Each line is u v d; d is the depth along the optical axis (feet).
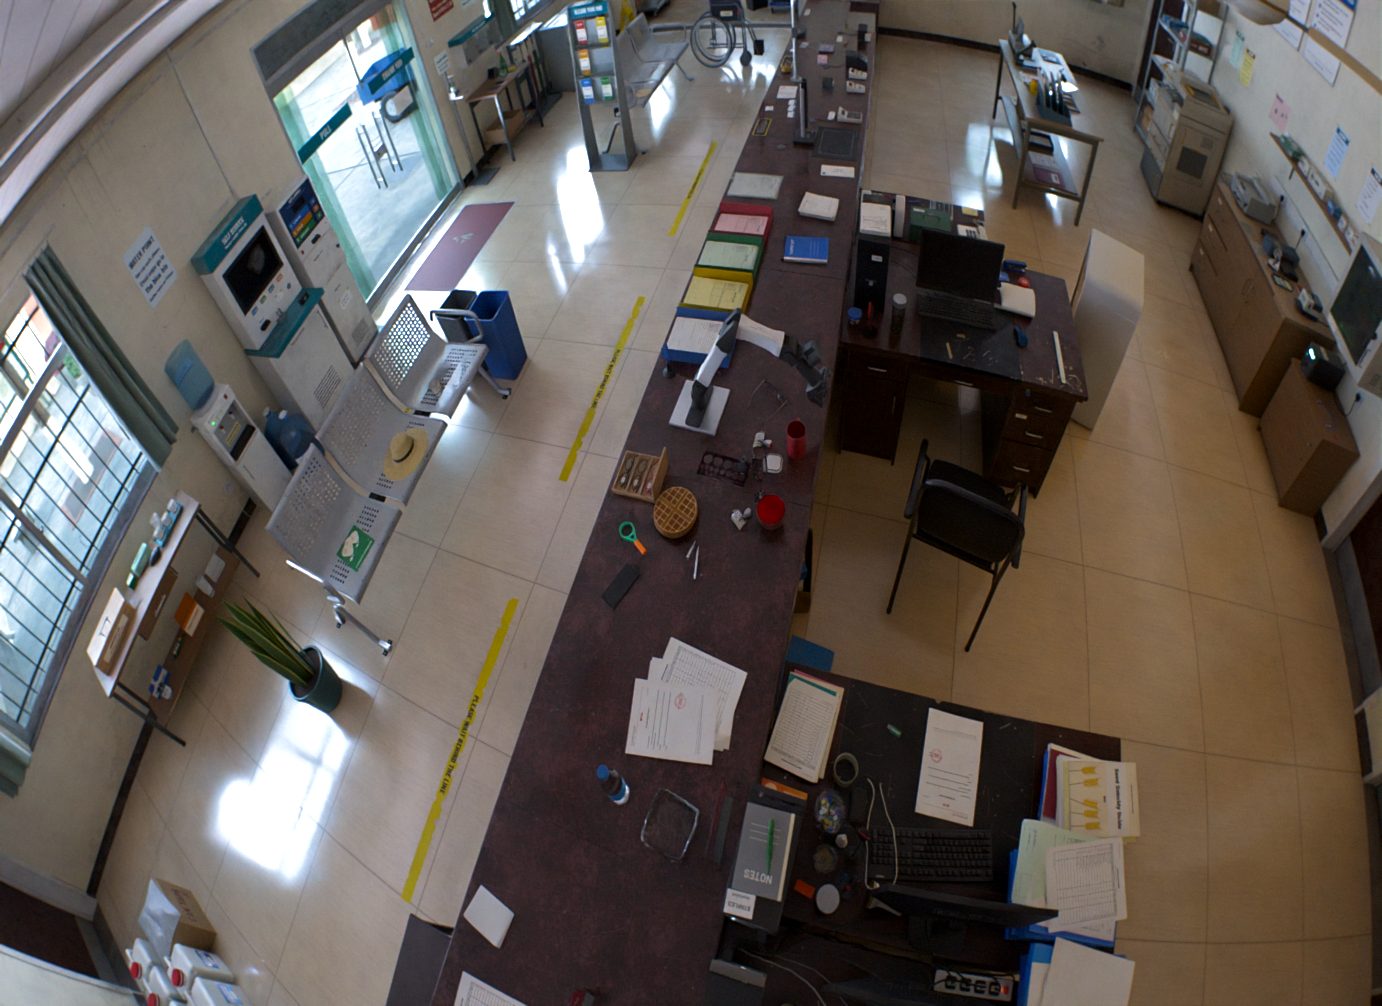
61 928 6.103
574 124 20.781
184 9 5.081
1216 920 5.295
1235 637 7.283
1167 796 6.495
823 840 5.390
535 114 21.967
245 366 12.203
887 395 9.383
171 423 10.037
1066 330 8.251
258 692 10.139
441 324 12.743
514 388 13.264
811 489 7.085
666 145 18.363
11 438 6.149
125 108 7.268
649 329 13.476
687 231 15.359
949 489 6.611
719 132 18.309
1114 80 18.352
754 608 6.424
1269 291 8.105
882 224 8.217
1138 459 9.527
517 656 9.774
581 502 11.231
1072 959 3.644
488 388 13.446
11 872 5.384
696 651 6.239
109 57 2.302
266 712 9.866
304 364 12.923
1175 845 6.098
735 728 5.784
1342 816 4.972
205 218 10.158
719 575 6.704
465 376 11.570
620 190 17.203
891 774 5.586
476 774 8.781
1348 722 5.637
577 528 10.937
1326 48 1.599
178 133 8.828
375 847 8.284
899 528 9.813
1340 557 6.986
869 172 15.779
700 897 4.996
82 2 1.449
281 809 8.752
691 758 5.654
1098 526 9.034
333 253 13.553
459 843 8.219
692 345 8.614
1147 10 15.454
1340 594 6.788
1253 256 8.646
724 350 6.962
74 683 7.776
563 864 5.320
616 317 13.917
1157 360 10.680
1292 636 6.861
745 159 11.473
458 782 8.744
